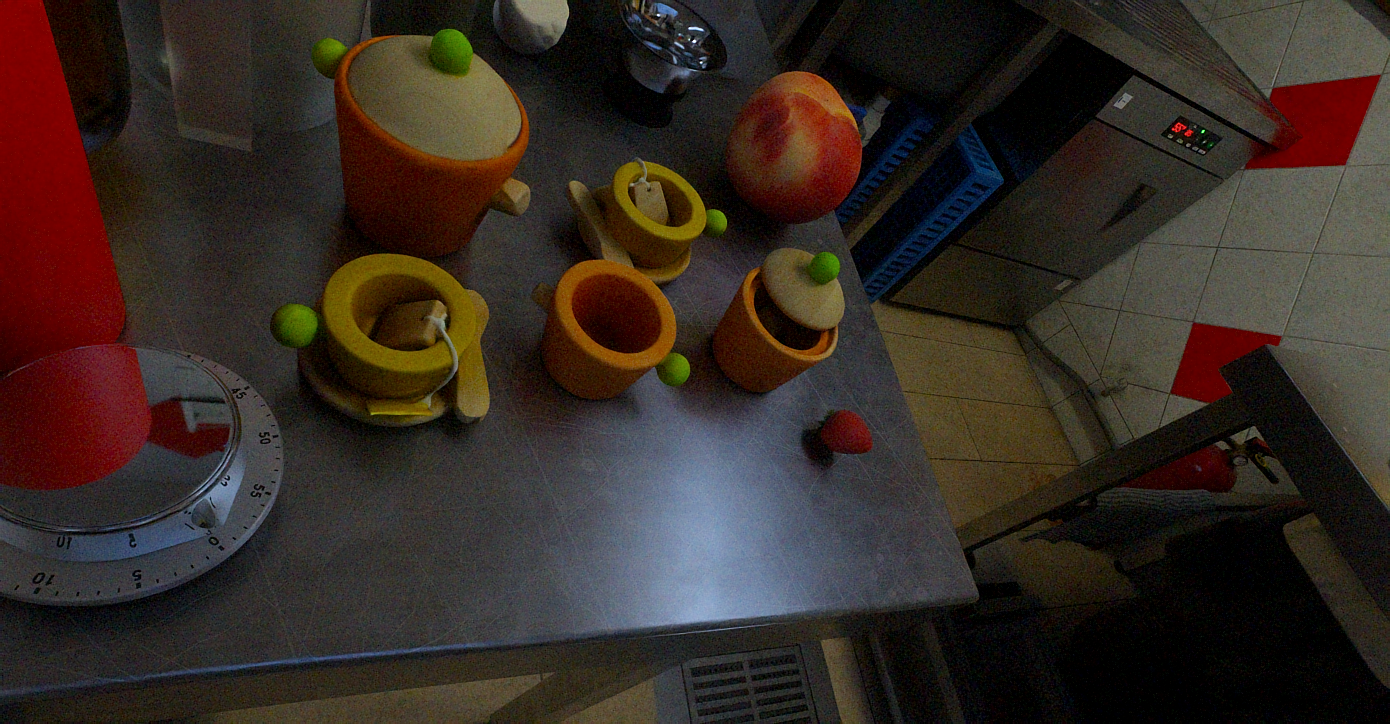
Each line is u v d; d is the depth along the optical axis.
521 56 0.422
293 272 0.277
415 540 0.246
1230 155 1.723
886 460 0.389
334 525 0.236
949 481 1.762
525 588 0.256
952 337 2.131
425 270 0.264
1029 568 1.735
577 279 0.294
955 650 1.257
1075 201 1.775
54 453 0.176
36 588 0.175
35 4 0.150
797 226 0.469
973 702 1.215
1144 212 1.852
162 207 0.265
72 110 0.175
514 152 0.276
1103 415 2.034
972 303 2.102
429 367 0.244
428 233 0.290
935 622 1.262
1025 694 1.322
